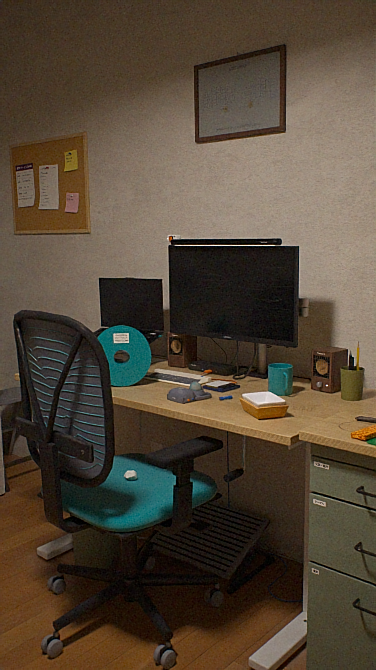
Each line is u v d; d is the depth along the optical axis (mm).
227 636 1962
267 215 2306
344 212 2107
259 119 2264
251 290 2095
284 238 2271
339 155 2092
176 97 2511
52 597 2187
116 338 2118
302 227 2218
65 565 2201
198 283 2241
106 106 2775
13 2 3102
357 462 1526
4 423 3509
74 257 3052
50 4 2927
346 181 2088
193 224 2539
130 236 2783
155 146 2618
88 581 2285
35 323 1781
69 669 1822
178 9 2448
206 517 2501
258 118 2267
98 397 1697
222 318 2191
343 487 1561
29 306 3346
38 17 2994
